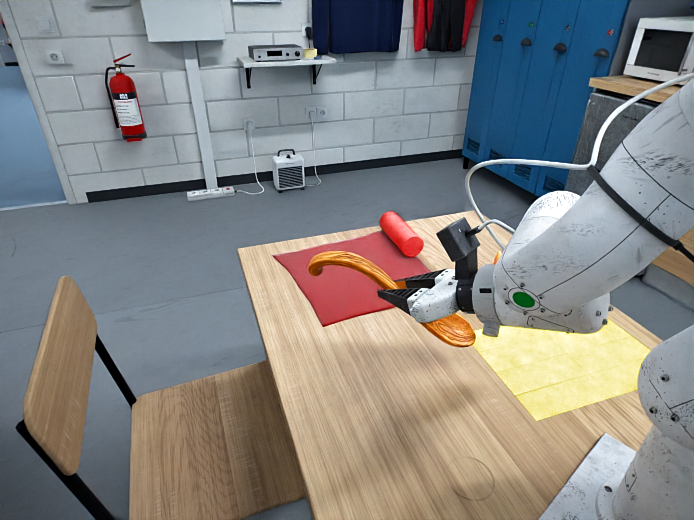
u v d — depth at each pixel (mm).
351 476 592
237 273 2373
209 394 1085
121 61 2809
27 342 1909
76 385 744
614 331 843
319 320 868
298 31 3061
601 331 843
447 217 1265
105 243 2654
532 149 2920
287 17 2995
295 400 701
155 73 2903
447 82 3611
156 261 2478
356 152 3653
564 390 719
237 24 2918
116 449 1465
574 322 461
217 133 3217
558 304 396
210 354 1846
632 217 326
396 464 607
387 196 3258
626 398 705
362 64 3315
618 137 2183
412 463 608
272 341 819
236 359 1821
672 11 2262
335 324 861
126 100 2775
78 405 728
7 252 2563
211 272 2382
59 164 2981
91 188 3121
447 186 3424
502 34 2999
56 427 634
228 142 3274
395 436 645
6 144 4353
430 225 1222
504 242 1140
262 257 1076
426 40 3383
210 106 3112
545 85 2722
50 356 684
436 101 3662
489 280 526
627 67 2250
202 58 2949
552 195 462
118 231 2786
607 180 338
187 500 860
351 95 3403
